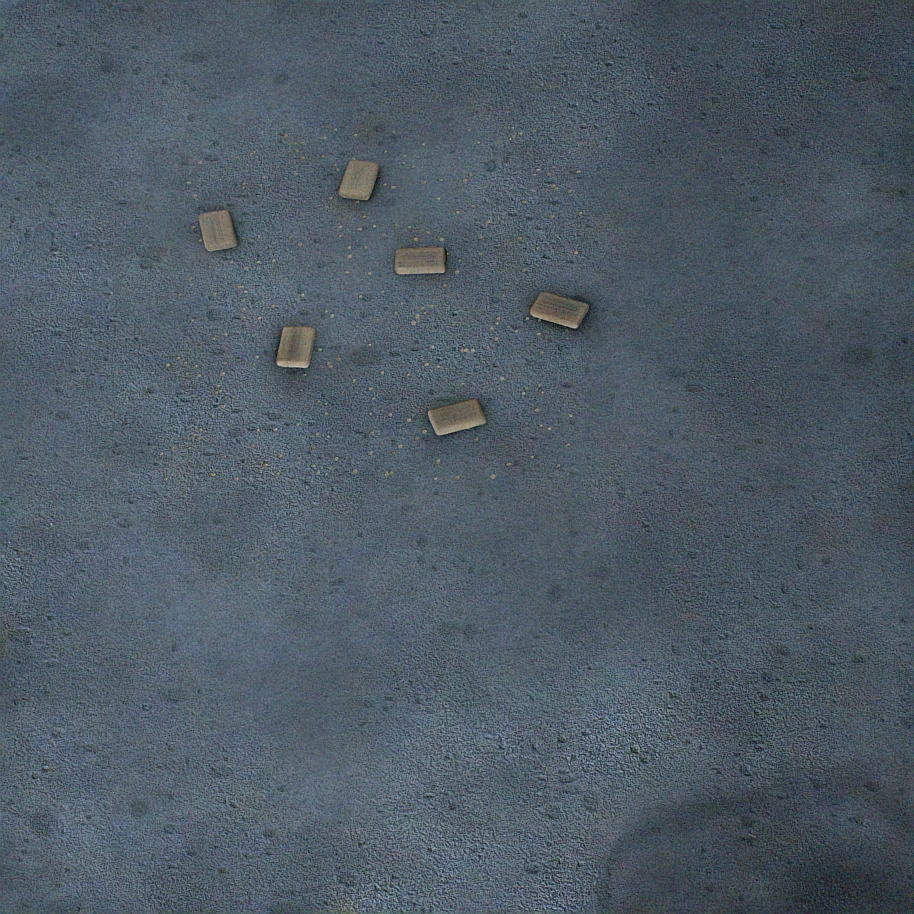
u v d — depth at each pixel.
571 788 0.859
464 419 0.935
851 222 0.968
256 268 0.990
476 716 0.877
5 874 0.867
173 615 0.913
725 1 1.033
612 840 0.847
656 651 0.882
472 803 0.860
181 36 1.058
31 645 0.913
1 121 1.045
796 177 0.982
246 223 1.002
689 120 1.003
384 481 0.932
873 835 0.838
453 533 0.917
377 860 0.854
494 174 1.001
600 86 1.018
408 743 0.875
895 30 1.015
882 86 1.001
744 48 1.019
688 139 0.998
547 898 0.839
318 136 1.021
